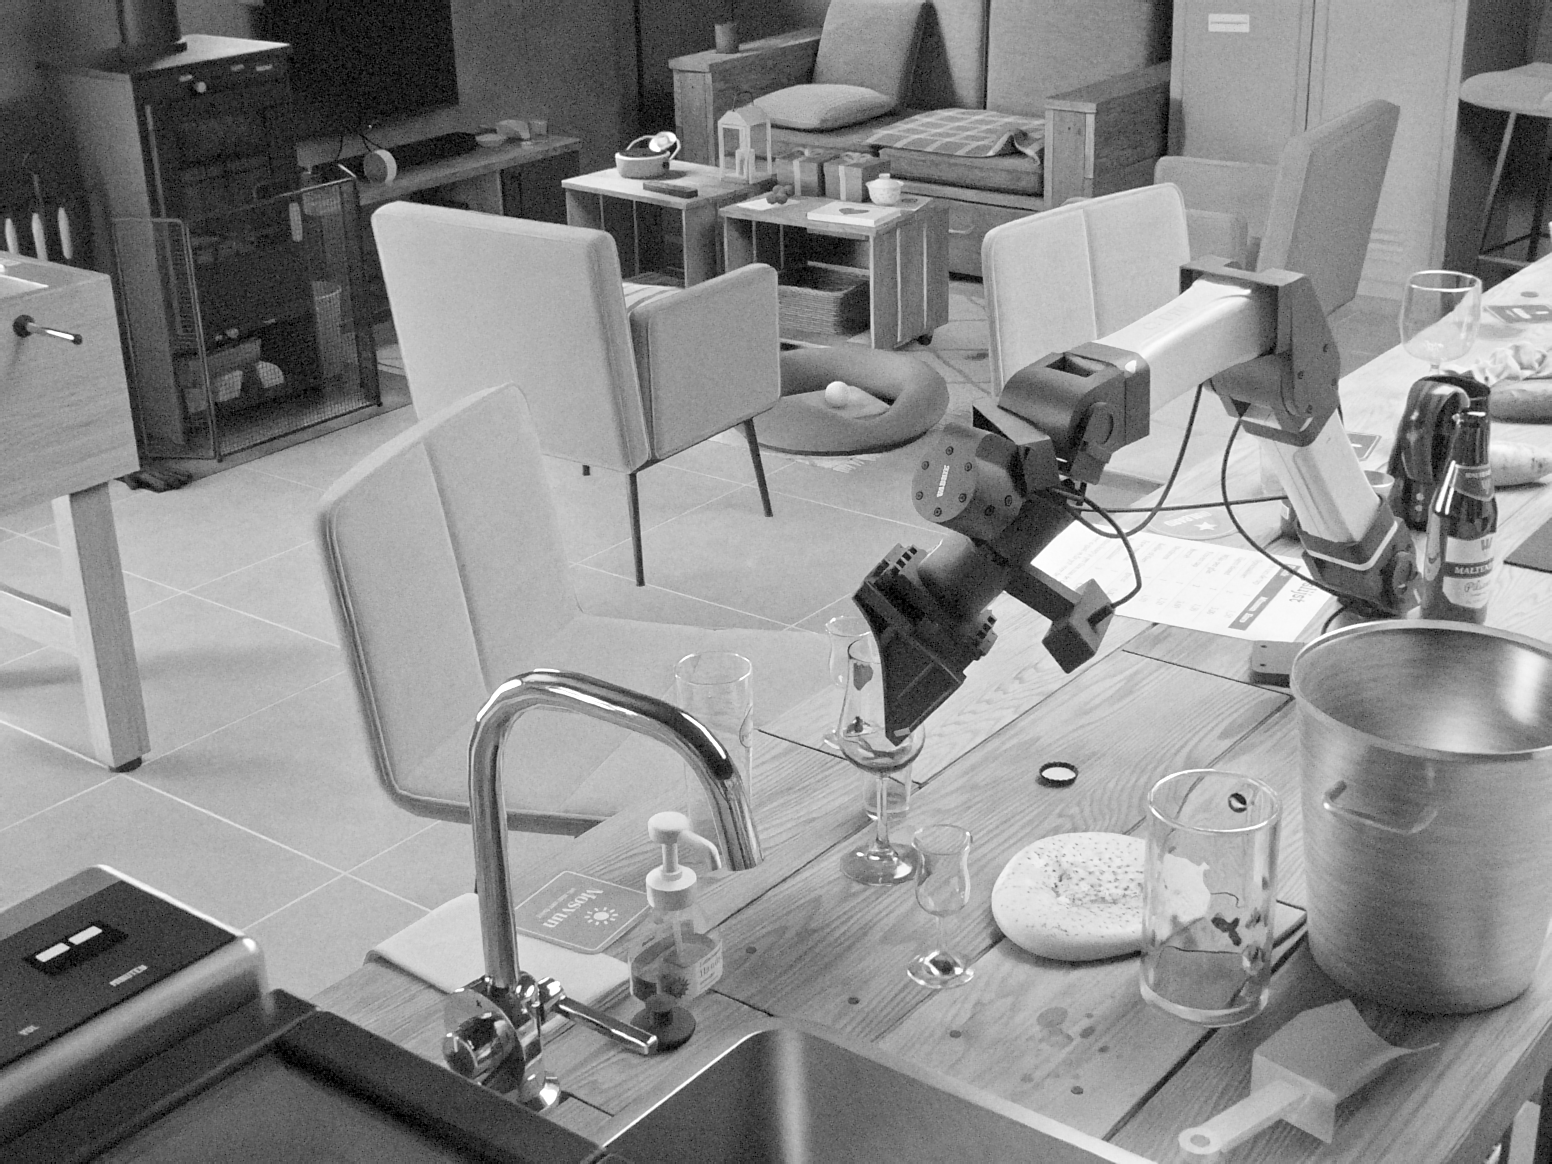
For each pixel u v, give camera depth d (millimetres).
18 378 3436
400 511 2268
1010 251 3153
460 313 4474
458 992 1322
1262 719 1825
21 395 3447
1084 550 2184
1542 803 1340
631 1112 1339
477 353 4505
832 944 1518
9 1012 905
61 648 3847
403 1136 923
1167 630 1999
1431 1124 1311
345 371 6076
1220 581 2100
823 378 5640
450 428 2387
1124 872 1566
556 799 2203
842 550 4730
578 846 1656
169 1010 924
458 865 3505
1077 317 3280
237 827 3644
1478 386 2194
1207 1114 1326
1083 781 1731
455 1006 1329
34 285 3501
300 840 3596
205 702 4101
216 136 5685
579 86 7491
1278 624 2002
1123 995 1448
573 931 1536
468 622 2402
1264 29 6209
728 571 4636
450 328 4515
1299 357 1609
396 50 6621
